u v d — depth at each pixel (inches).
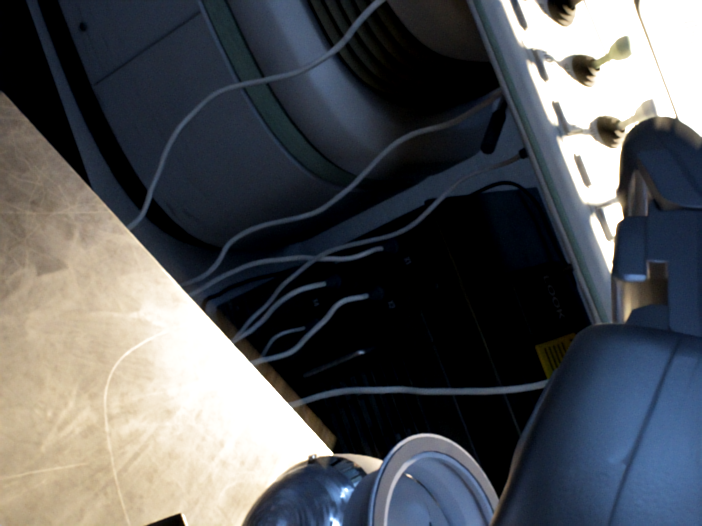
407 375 68.17
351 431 77.20
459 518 21.93
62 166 22.84
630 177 9.45
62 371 21.12
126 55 70.09
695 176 8.80
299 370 72.18
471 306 65.46
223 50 66.78
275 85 65.77
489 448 66.43
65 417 20.81
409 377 68.14
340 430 77.67
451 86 70.90
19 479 19.68
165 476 22.04
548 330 69.63
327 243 87.93
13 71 70.03
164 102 69.47
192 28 67.30
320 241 87.37
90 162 72.79
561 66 50.96
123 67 70.36
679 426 6.14
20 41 71.31
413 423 68.29
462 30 61.64
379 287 68.25
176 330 23.57
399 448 20.20
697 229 8.08
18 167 22.01
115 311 22.55
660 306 7.52
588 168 49.49
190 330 23.86
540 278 68.52
